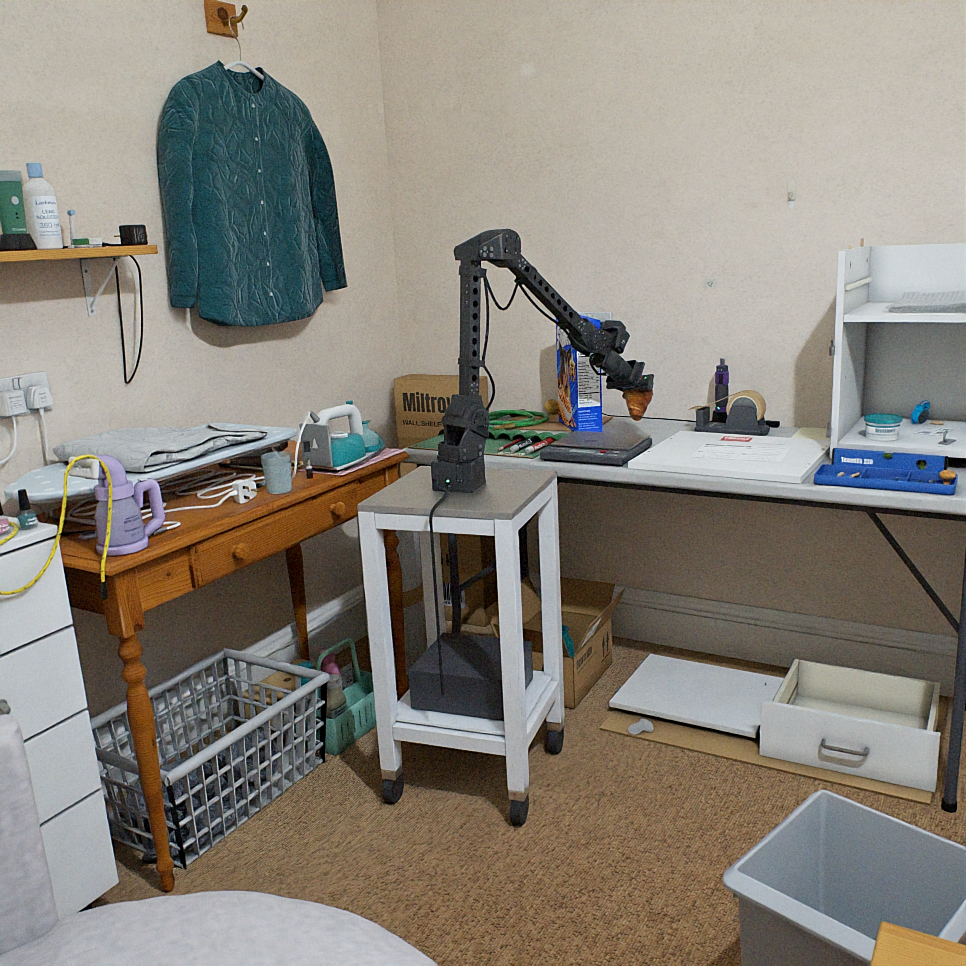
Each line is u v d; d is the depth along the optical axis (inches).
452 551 102.78
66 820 67.69
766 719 88.95
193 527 73.83
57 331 81.13
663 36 98.86
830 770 86.92
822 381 99.21
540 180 109.83
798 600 106.34
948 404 91.20
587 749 93.12
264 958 43.49
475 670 83.51
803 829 60.26
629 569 116.35
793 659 107.43
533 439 97.81
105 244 81.85
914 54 87.74
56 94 79.13
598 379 100.09
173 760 94.87
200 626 98.49
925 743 82.22
